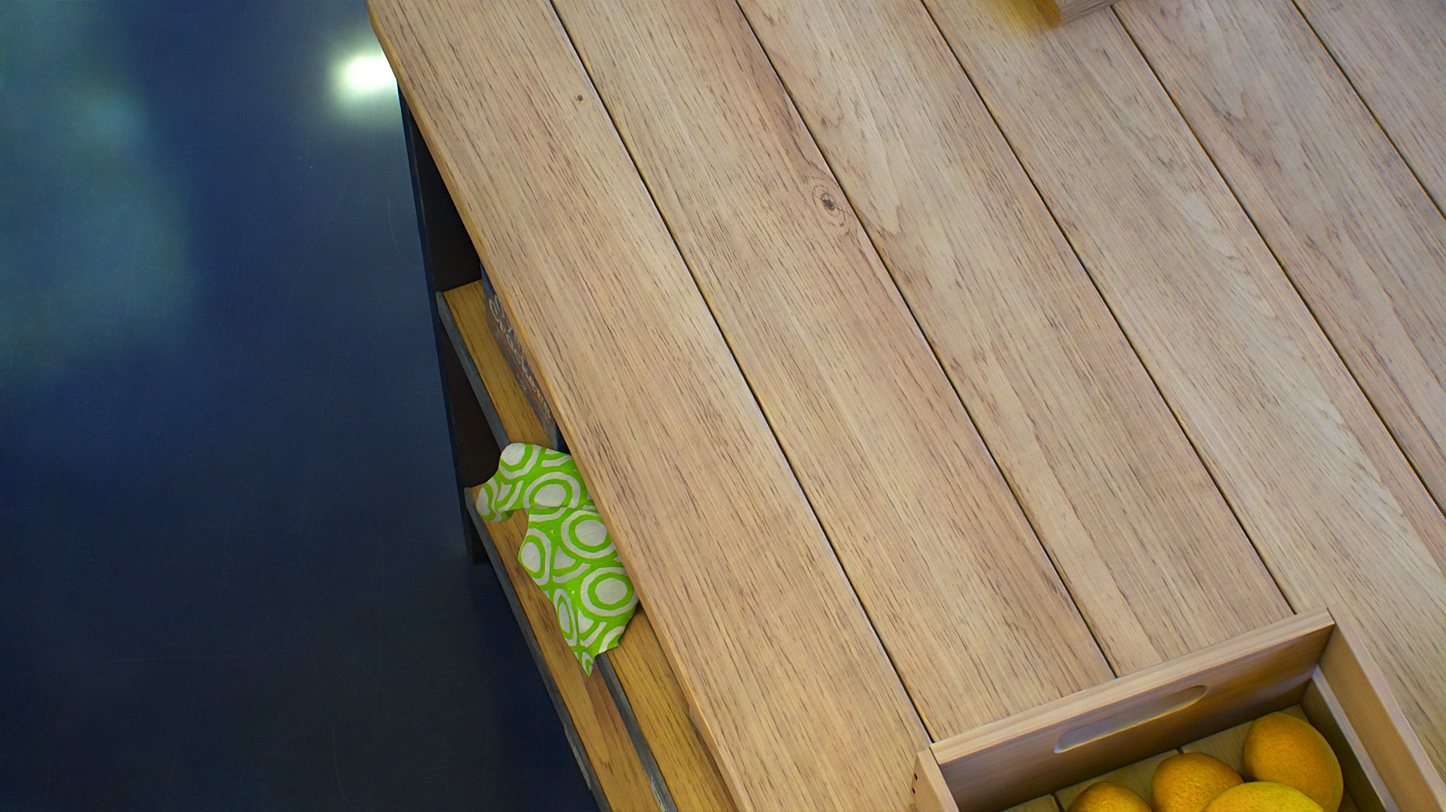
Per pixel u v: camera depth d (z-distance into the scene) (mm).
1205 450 1855
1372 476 1844
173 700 2701
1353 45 2041
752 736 1742
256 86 3107
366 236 2997
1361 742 1693
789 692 1758
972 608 1791
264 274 2970
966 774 1631
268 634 2739
